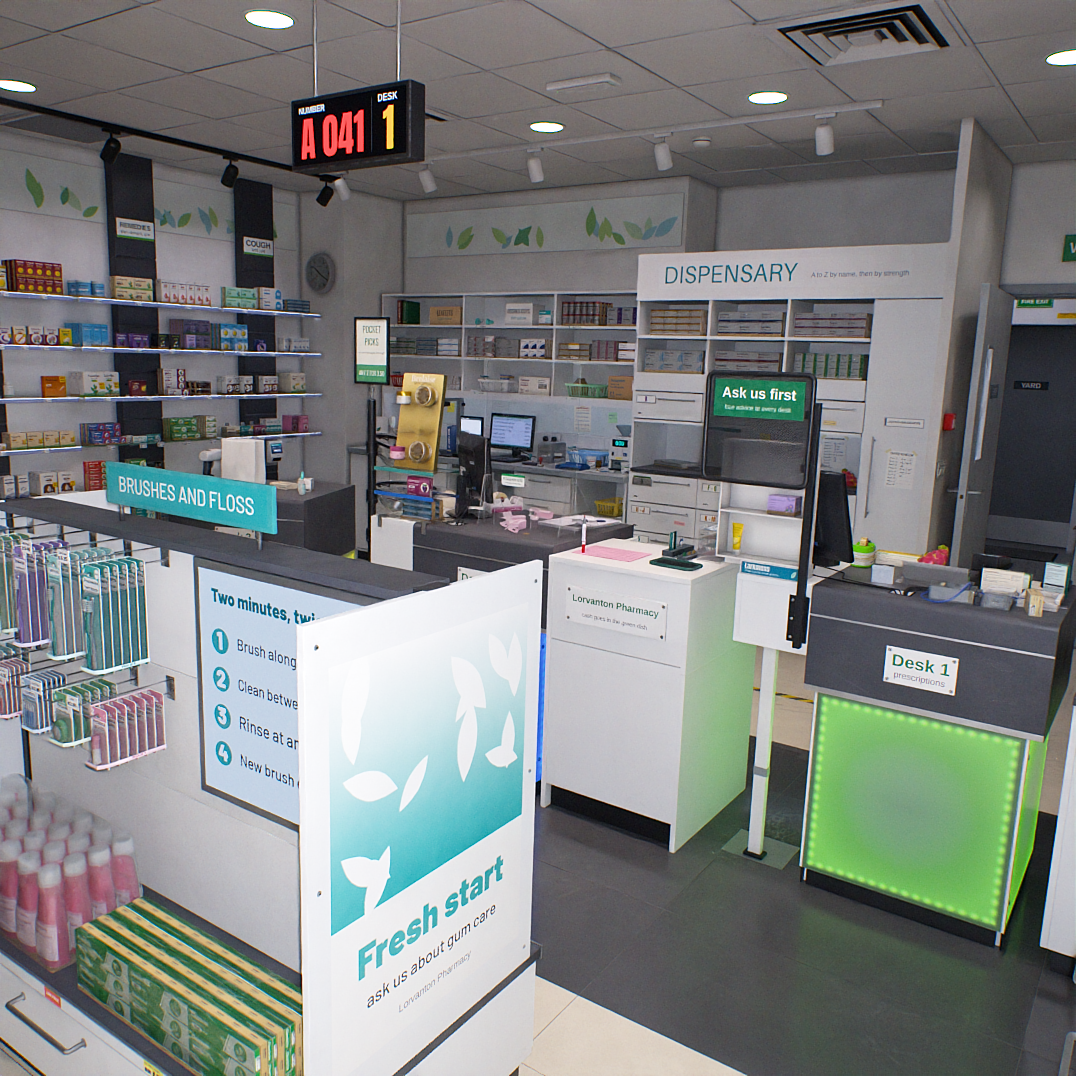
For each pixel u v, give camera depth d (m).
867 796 2.920
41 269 5.694
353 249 7.348
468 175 6.579
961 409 5.319
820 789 3.004
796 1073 2.257
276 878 2.053
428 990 1.830
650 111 4.728
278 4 3.429
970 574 3.150
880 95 4.325
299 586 1.848
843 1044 2.359
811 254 5.271
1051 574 2.868
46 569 2.207
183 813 2.226
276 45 3.892
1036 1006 2.524
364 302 7.517
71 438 5.972
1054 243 5.575
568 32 3.624
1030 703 2.611
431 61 4.037
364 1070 1.701
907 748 2.830
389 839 1.673
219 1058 1.700
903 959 2.707
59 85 4.598
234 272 7.068
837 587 2.901
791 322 5.438
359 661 1.550
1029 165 5.594
